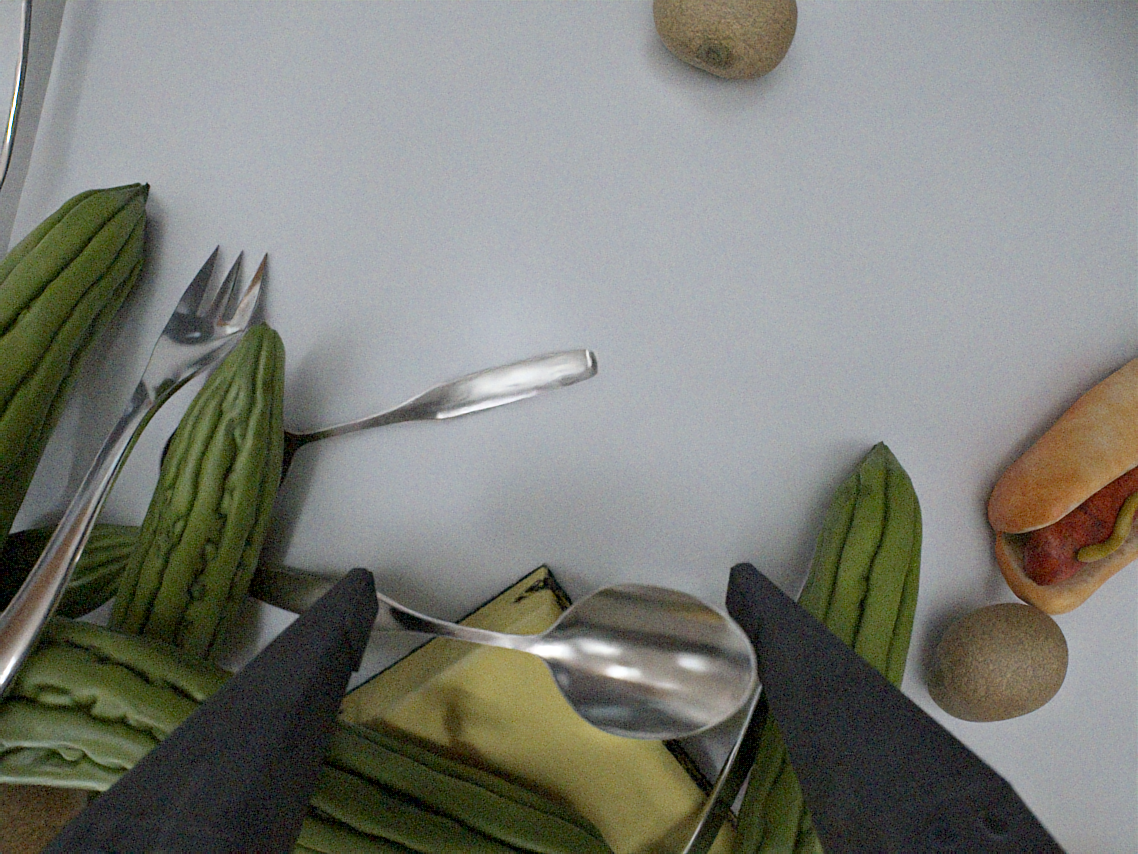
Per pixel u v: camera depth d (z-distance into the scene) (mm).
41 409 125
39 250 123
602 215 177
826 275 184
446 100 172
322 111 168
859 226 185
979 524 190
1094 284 198
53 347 126
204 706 82
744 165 181
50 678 88
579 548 175
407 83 171
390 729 129
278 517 167
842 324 184
